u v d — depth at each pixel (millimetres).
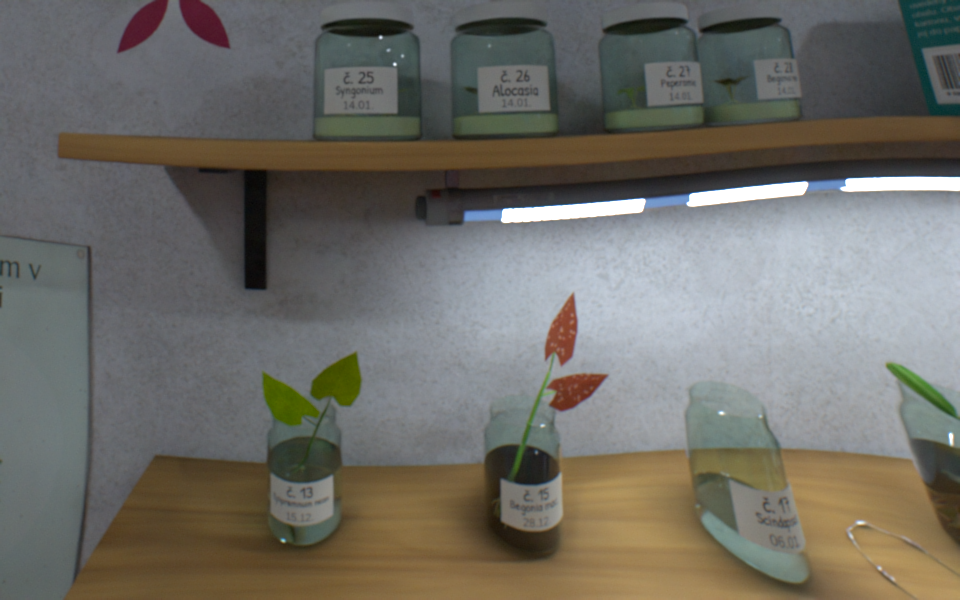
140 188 532
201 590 320
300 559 344
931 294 493
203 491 413
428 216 395
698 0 573
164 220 525
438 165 350
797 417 467
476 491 416
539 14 431
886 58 554
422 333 498
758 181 394
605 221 520
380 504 402
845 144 531
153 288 508
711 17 452
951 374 477
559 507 357
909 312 489
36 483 455
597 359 487
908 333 485
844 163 401
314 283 511
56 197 529
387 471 451
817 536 369
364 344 496
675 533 364
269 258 517
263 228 513
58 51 566
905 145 530
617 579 328
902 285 495
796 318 489
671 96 398
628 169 532
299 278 512
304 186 533
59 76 560
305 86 556
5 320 491
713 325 490
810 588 333
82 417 469
